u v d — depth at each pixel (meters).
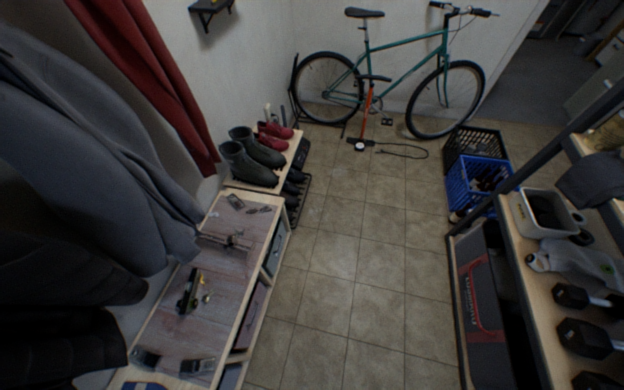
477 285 1.127
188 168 0.990
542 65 2.822
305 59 1.793
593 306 0.789
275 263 1.330
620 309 0.736
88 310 0.585
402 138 2.110
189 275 0.973
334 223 1.617
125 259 0.641
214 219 1.128
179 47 0.832
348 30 1.852
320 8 1.774
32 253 0.356
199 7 0.828
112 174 0.483
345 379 1.122
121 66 0.548
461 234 1.476
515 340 0.964
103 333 0.594
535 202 0.942
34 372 0.413
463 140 1.890
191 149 0.845
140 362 0.780
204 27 0.929
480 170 1.759
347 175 1.868
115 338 0.607
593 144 0.701
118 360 0.575
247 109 1.404
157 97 0.631
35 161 0.398
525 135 2.102
